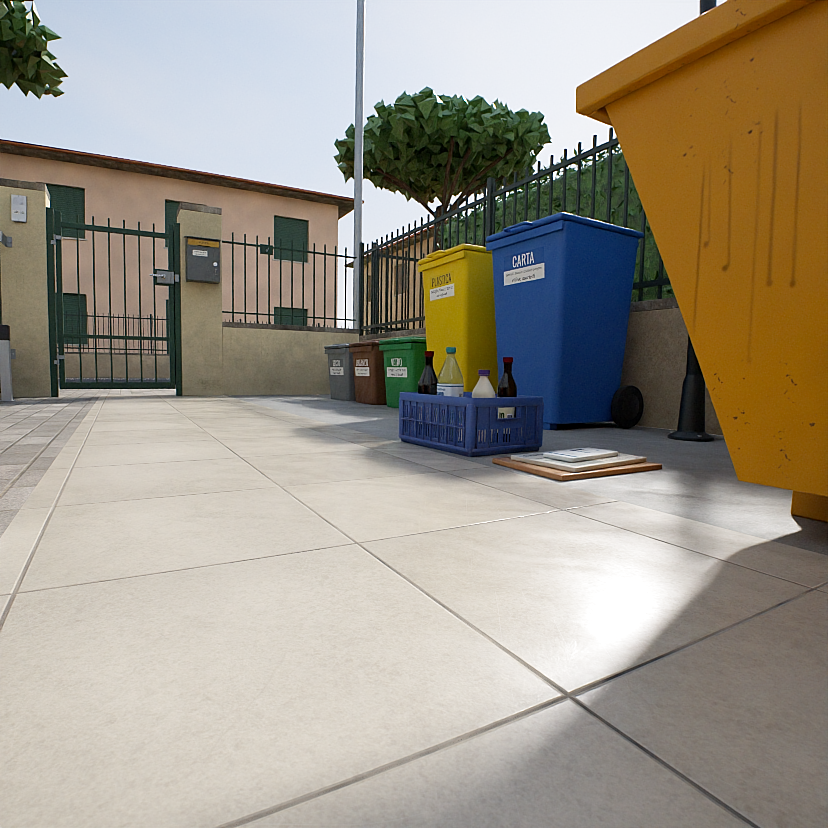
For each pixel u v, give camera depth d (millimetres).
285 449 1589
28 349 4003
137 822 267
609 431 2245
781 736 339
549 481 1180
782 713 364
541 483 1157
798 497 895
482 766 316
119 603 527
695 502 997
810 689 392
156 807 277
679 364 2318
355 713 365
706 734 343
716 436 2119
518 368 2377
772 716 361
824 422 702
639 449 1711
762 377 773
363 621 504
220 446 1625
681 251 880
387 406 3556
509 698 385
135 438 1771
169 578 595
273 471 1242
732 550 720
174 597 546
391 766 315
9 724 337
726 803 284
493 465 1374
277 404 3631
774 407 759
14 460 1310
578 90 1023
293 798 288
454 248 2681
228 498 974
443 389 1670
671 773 309
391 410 3245
